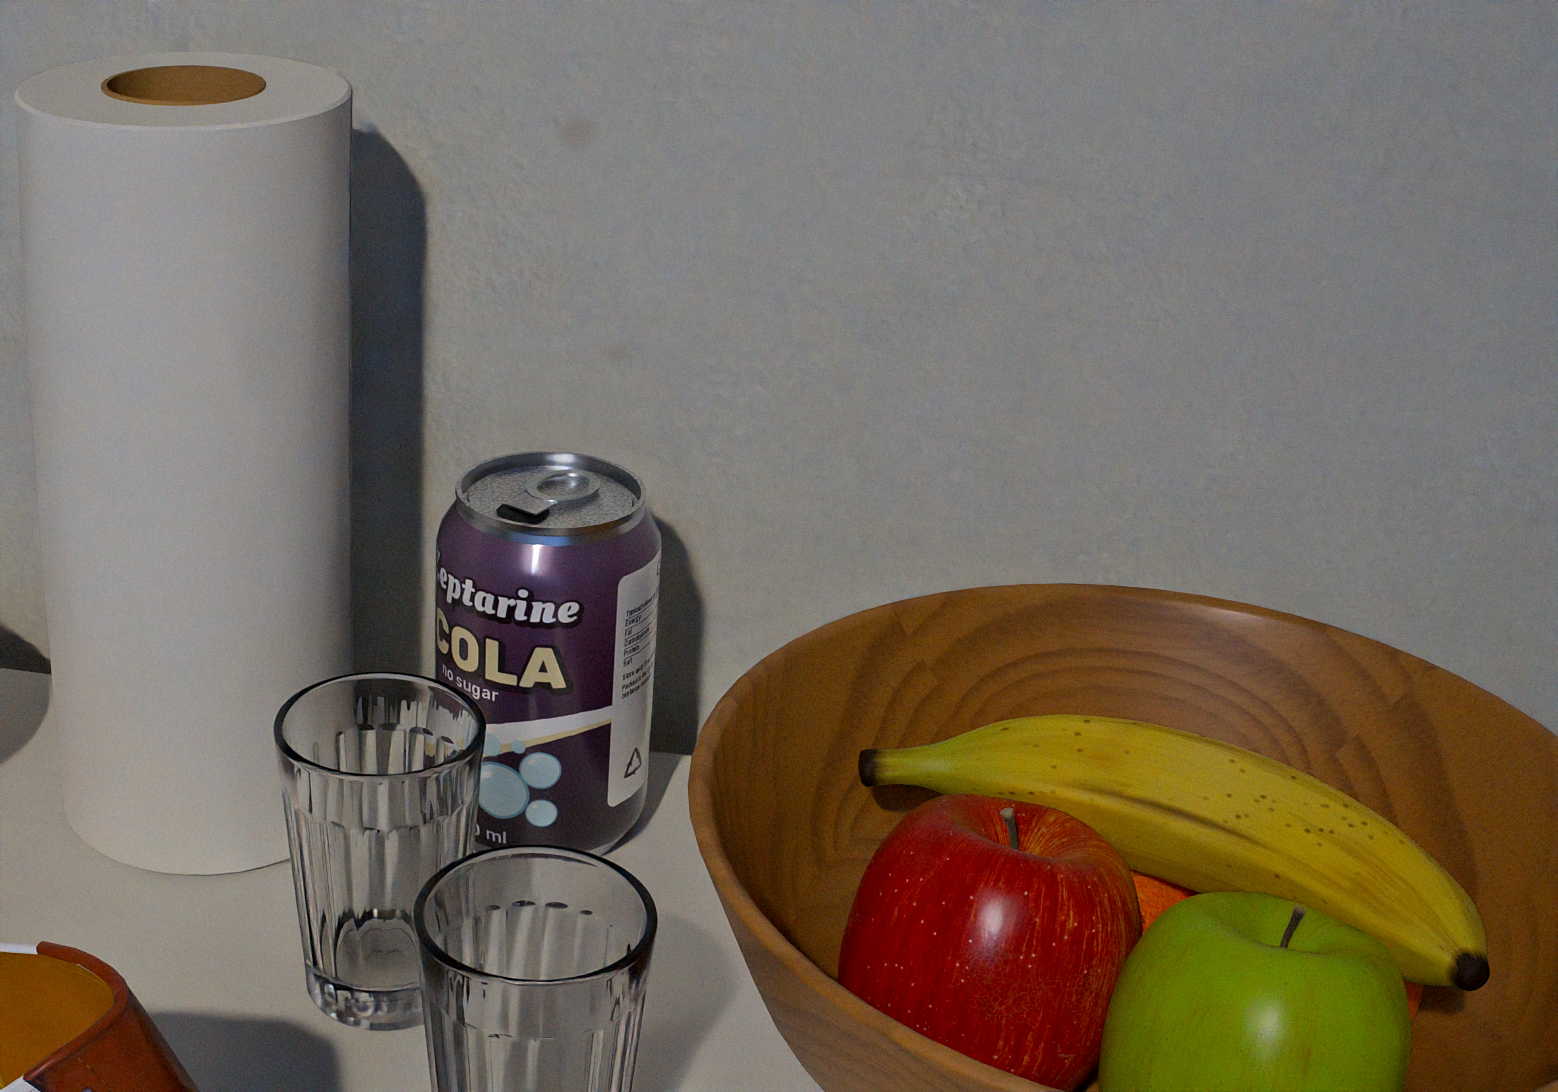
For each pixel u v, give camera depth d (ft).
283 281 1.777
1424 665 1.931
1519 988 1.732
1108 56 1.987
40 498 1.888
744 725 1.779
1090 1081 1.764
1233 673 2.014
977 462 2.179
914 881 1.621
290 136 1.728
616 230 2.111
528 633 1.912
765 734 1.811
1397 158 1.998
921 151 2.046
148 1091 1.261
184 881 1.979
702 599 2.278
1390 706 1.944
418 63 2.056
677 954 1.944
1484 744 1.871
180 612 1.859
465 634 1.941
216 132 1.682
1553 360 2.068
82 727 1.943
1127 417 2.142
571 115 2.064
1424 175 2.003
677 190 2.087
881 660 1.944
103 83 1.783
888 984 1.623
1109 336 2.107
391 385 2.207
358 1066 1.756
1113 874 1.645
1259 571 2.199
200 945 1.890
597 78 2.046
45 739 2.190
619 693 1.976
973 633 1.996
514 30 2.033
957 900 1.597
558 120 2.068
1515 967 1.753
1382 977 1.522
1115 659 2.027
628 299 2.141
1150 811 1.722
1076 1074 1.631
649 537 1.965
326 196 1.793
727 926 1.991
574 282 2.139
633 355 2.166
